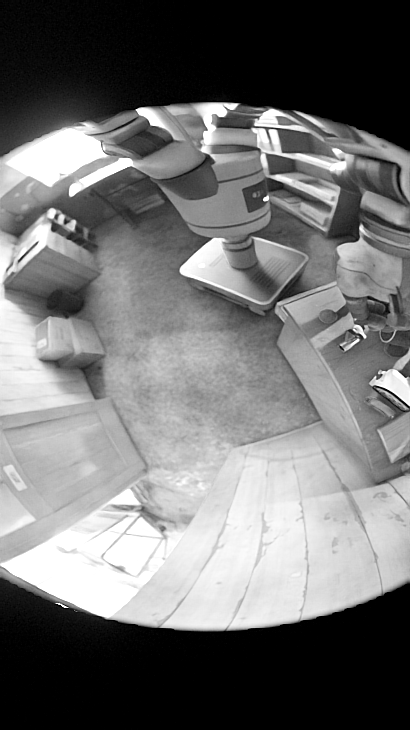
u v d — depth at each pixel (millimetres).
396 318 154
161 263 1520
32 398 1088
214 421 1386
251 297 1053
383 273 152
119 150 106
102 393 1642
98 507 892
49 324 1226
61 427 1046
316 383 723
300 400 1243
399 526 157
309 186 693
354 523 260
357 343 417
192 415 1427
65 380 1462
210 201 409
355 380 418
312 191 732
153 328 1516
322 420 1099
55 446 926
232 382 1359
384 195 61
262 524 419
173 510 1473
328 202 730
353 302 232
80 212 1436
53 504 637
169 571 230
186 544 381
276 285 1017
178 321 1464
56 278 1425
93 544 1976
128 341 1574
